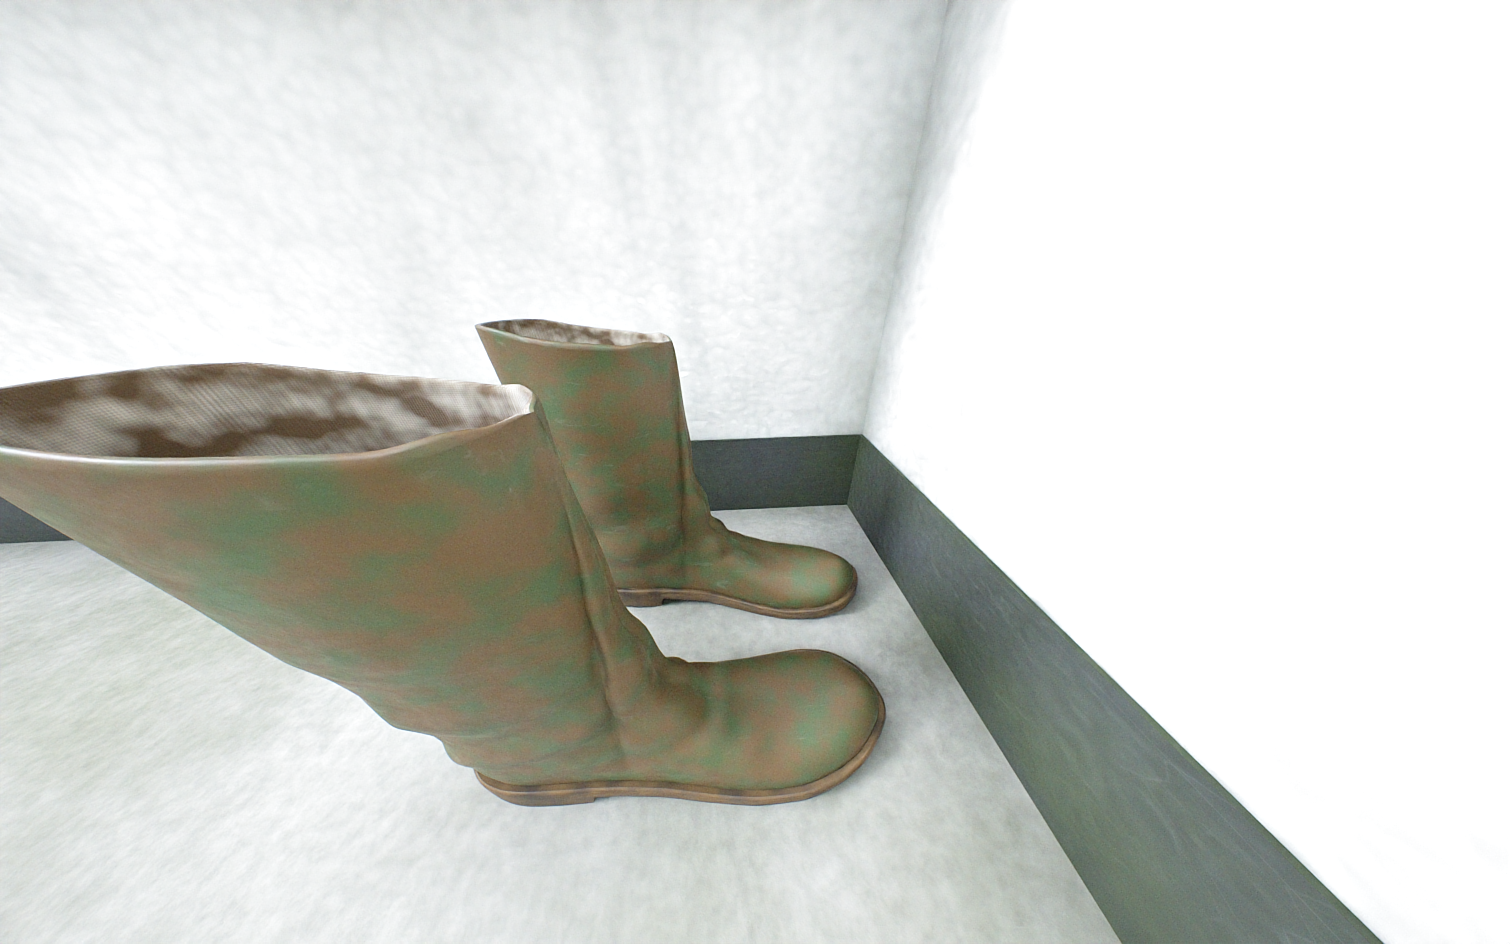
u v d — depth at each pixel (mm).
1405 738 115
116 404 119
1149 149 170
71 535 96
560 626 158
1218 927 161
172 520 89
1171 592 173
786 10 292
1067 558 225
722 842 244
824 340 450
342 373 149
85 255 359
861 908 217
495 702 166
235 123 312
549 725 195
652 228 372
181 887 230
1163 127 164
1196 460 161
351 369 438
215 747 301
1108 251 190
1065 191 210
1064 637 226
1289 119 129
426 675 144
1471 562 103
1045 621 239
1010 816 253
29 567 506
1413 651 112
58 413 108
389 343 423
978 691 310
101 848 247
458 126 321
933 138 325
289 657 133
